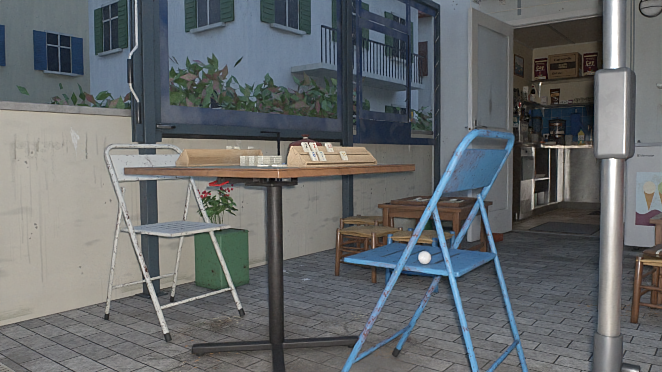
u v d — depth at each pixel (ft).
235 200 11.547
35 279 8.223
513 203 19.891
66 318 8.225
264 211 12.272
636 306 7.683
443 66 18.550
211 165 6.964
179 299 9.336
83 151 8.797
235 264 10.164
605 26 3.384
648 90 14.728
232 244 10.087
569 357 6.459
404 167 6.694
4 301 7.864
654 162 13.117
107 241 9.185
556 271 11.276
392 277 4.895
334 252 13.834
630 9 14.885
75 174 8.698
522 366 5.570
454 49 18.264
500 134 5.053
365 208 15.633
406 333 6.428
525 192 20.334
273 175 4.891
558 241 15.185
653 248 7.740
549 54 26.542
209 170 5.450
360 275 11.129
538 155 23.002
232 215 11.489
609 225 3.413
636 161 13.366
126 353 6.739
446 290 9.808
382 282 10.490
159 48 9.566
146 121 9.352
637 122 14.942
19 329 7.680
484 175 5.393
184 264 10.509
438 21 18.405
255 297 9.445
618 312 3.438
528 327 7.627
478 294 9.494
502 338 7.184
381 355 6.629
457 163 4.512
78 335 7.428
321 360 6.485
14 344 7.050
